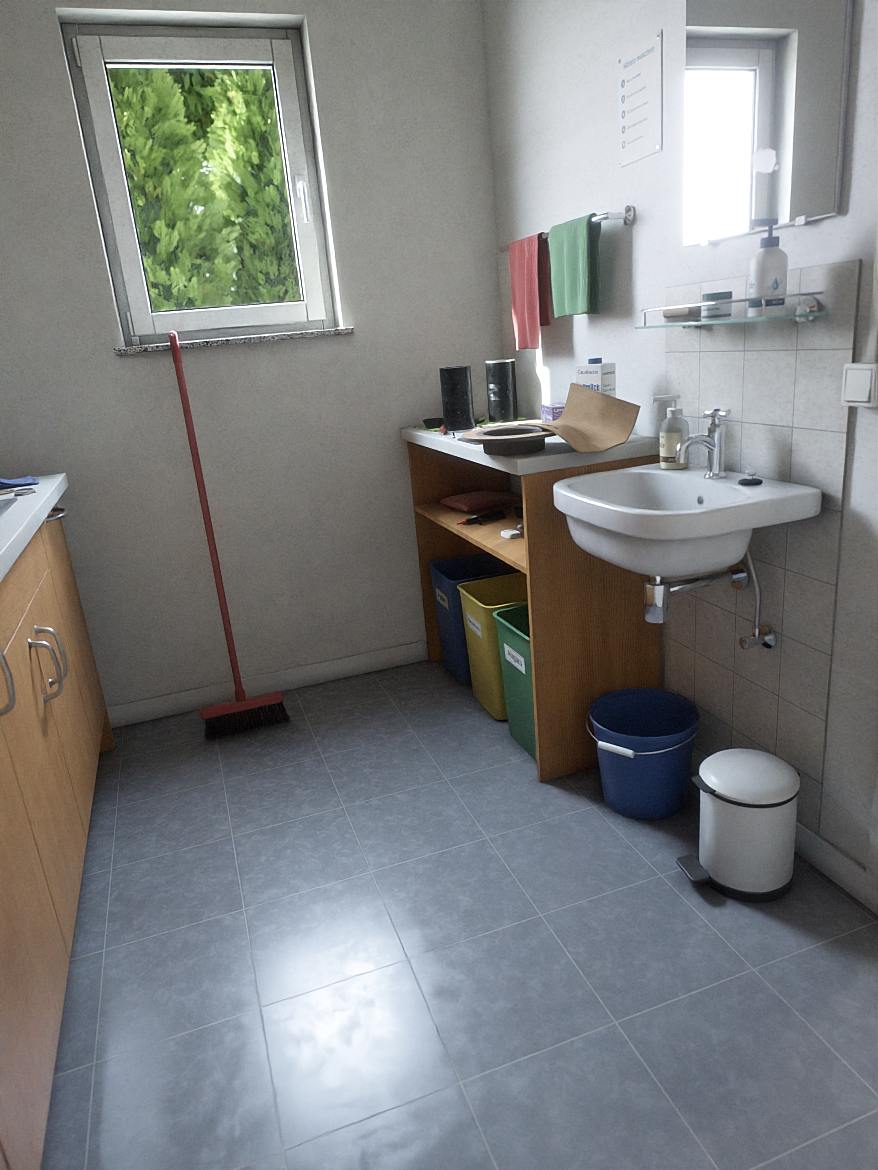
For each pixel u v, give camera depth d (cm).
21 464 242.7
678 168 177.0
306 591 283.5
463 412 248.1
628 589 209.1
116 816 219.1
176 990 156.8
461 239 268.2
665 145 179.8
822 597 158.4
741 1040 134.8
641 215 192.9
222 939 169.3
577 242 207.4
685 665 208.7
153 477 256.3
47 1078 119.2
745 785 160.3
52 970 133.2
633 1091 127.7
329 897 179.1
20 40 215.1
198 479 247.9
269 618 281.7
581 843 189.6
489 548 221.2
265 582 277.7
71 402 242.7
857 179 134.5
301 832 204.1
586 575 203.6
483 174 264.9
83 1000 156.4
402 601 296.9
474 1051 137.4
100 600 261.1
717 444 167.9
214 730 256.1
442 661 302.7
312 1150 123.1
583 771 219.8
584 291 207.3
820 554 156.8
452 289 271.8
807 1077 127.3
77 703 203.9
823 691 162.8
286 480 270.6
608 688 215.6
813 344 148.9
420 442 257.7
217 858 196.7
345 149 248.9
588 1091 128.4
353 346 266.0
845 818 164.5
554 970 153.0
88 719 215.8
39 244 229.0
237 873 190.3
